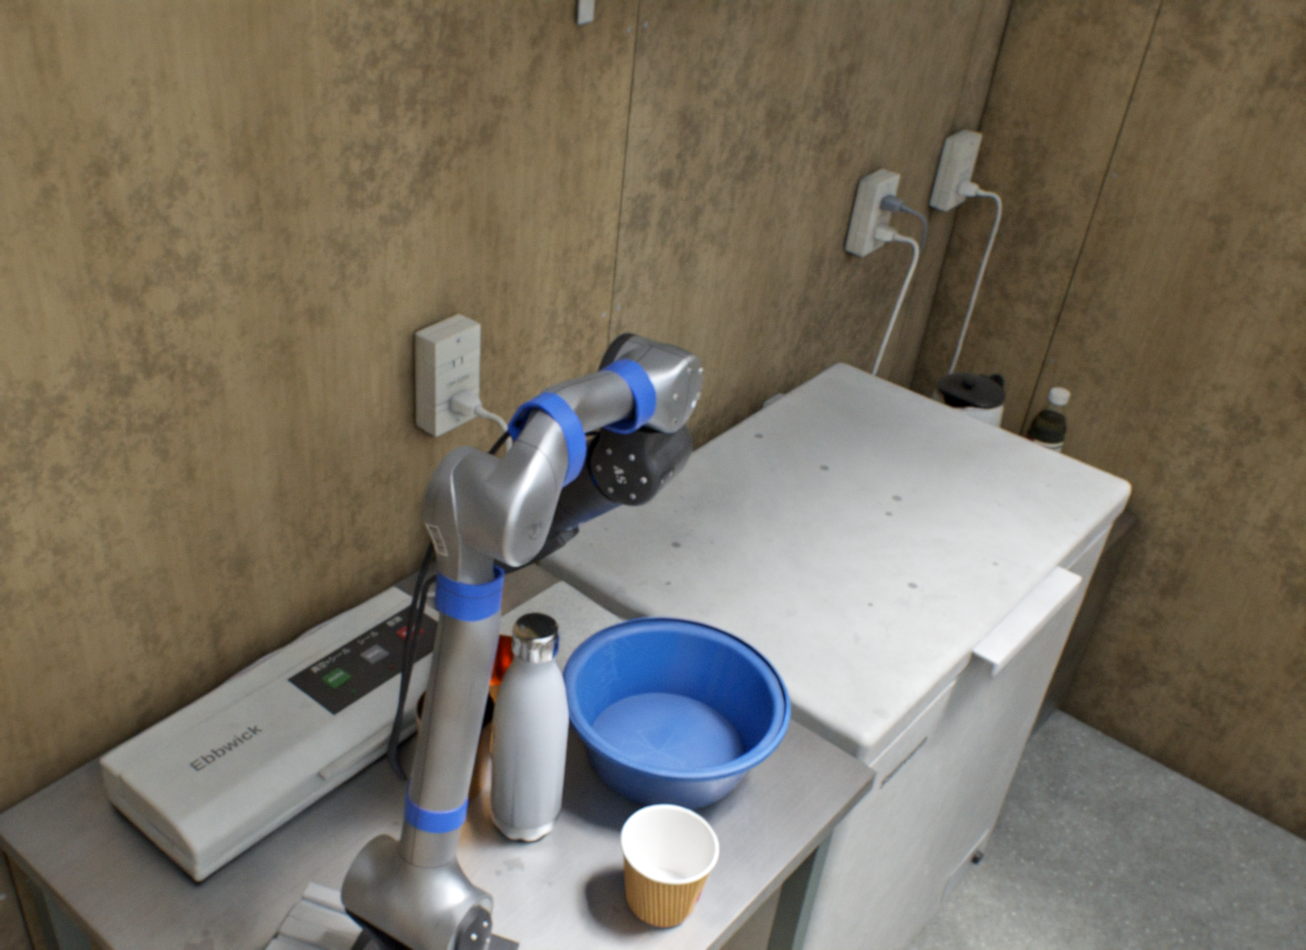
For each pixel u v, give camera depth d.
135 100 1.051
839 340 2.283
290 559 1.435
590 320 1.672
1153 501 2.408
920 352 2.597
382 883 1.014
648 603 1.593
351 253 1.302
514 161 1.426
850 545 1.718
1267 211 2.076
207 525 1.318
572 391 0.918
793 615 1.593
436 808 0.974
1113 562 2.426
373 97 1.236
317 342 1.320
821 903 1.619
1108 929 2.303
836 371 2.096
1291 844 2.491
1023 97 2.254
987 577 1.681
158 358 1.180
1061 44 2.176
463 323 1.443
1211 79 2.049
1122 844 2.462
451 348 1.426
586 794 1.338
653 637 1.429
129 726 1.363
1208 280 2.179
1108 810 2.529
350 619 1.432
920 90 2.090
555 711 1.184
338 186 1.251
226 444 1.288
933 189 2.288
